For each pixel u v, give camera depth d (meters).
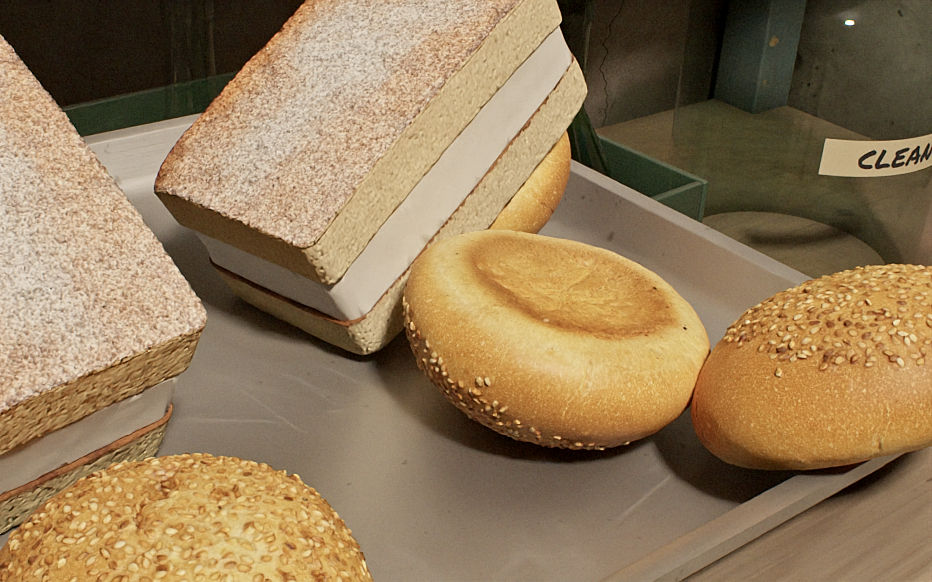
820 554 0.293
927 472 0.324
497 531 0.289
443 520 0.291
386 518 0.290
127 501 0.233
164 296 0.270
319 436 0.316
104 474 0.244
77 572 0.219
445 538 0.285
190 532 0.225
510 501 0.298
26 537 0.233
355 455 0.310
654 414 0.296
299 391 0.333
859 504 0.311
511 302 0.300
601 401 0.289
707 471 0.313
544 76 0.354
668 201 0.800
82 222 0.273
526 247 0.329
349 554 0.239
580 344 0.293
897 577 0.288
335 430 0.319
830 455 0.271
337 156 0.317
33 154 0.279
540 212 0.371
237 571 0.220
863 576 0.288
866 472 0.290
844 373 0.269
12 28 0.998
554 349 0.290
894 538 0.300
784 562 0.290
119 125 0.893
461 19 0.334
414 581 0.272
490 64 0.333
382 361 0.348
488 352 0.290
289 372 0.340
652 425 0.299
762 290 0.370
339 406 0.328
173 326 0.266
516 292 0.309
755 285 0.372
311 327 0.349
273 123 0.331
